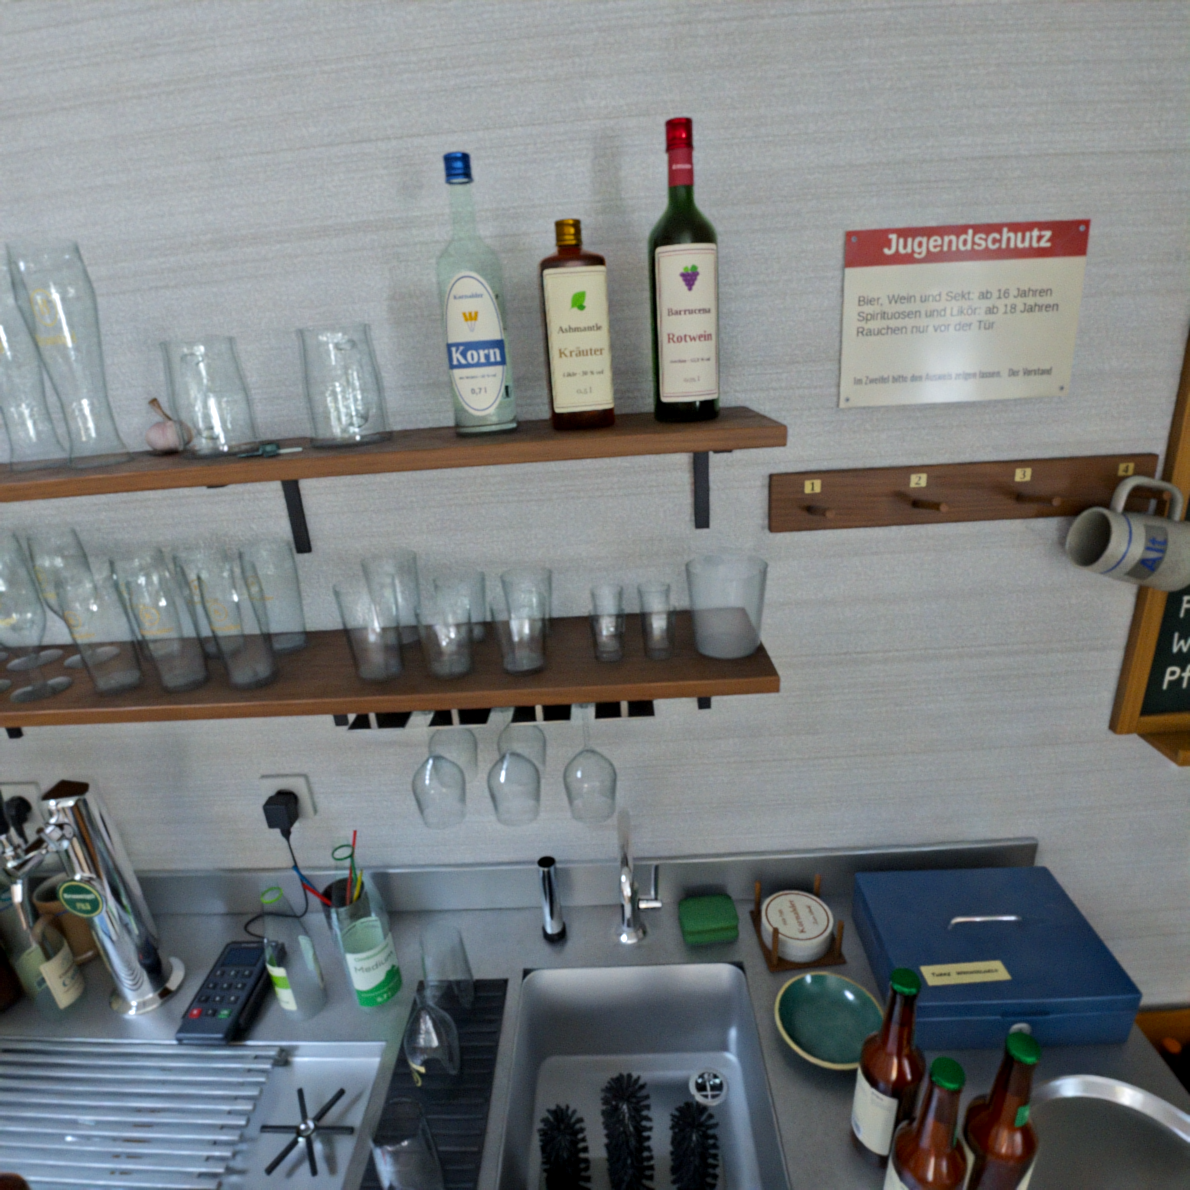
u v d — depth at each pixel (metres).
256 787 1.127
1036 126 0.778
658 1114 1.027
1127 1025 0.854
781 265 0.839
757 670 0.803
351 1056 0.968
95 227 0.840
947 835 1.127
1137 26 0.738
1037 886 1.020
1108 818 1.110
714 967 1.048
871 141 0.789
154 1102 0.889
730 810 1.119
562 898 1.171
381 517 0.963
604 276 0.718
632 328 0.869
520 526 0.963
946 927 0.966
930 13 0.742
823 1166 0.769
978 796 1.099
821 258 0.835
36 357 0.896
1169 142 0.777
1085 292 0.838
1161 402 0.881
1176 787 1.087
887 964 0.937
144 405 0.916
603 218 0.826
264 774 1.118
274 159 0.811
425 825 1.144
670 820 1.128
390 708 0.811
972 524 0.945
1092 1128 0.772
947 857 1.123
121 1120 0.869
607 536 0.965
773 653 1.020
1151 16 0.734
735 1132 0.994
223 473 0.718
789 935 1.031
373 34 0.764
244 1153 0.849
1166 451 0.903
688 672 0.811
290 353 0.889
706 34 0.757
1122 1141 0.755
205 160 0.812
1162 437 0.897
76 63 0.777
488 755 1.093
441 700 0.806
